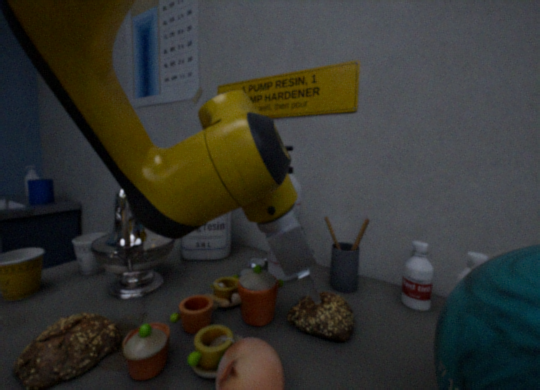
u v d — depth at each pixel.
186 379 0.321
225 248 0.694
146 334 0.310
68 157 1.521
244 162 0.235
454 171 0.516
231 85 0.806
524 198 0.463
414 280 0.475
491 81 0.476
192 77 0.901
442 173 0.527
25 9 0.161
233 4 0.784
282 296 0.516
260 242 0.794
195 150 0.244
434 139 0.530
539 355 0.137
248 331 0.411
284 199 0.350
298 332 0.411
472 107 0.493
